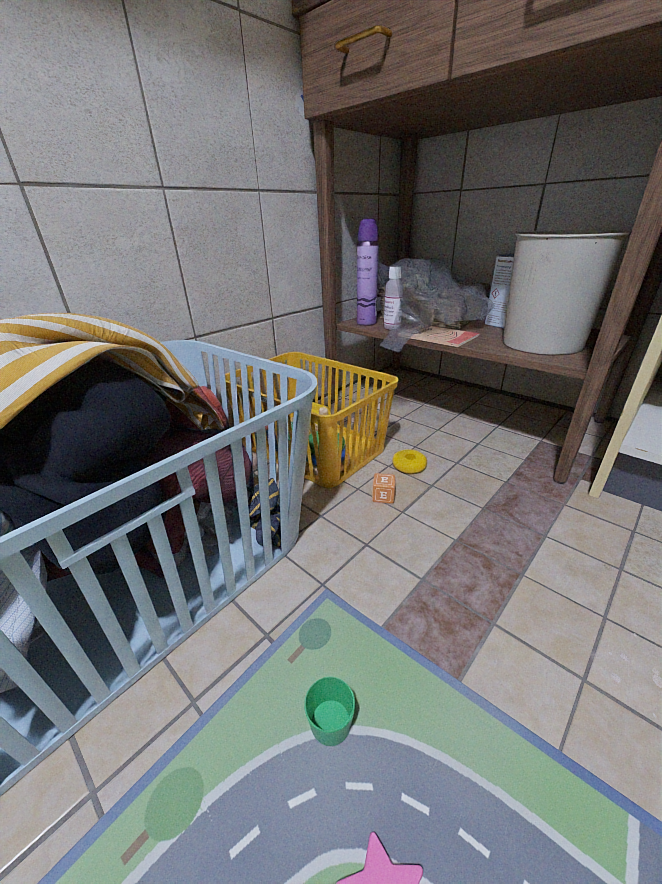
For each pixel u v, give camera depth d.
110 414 0.364
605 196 0.789
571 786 0.340
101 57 0.526
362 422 0.719
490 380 1.116
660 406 0.740
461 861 0.303
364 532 0.630
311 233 0.889
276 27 0.682
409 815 0.327
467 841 0.313
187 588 0.540
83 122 0.534
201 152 0.659
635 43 0.458
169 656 0.459
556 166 0.825
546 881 0.293
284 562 0.580
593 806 0.328
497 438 0.880
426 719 0.389
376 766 0.357
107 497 0.307
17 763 0.369
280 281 0.869
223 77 0.646
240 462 0.421
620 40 0.451
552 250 0.638
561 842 0.310
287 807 0.334
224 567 0.478
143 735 0.389
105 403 0.366
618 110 0.730
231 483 0.566
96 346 0.366
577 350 0.723
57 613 0.319
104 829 0.326
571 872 0.296
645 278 0.762
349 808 0.332
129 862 0.308
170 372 0.470
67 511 0.286
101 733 0.392
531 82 0.583
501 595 0.518
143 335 0.426
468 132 0.911
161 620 0.497
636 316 0.794
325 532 0.633
